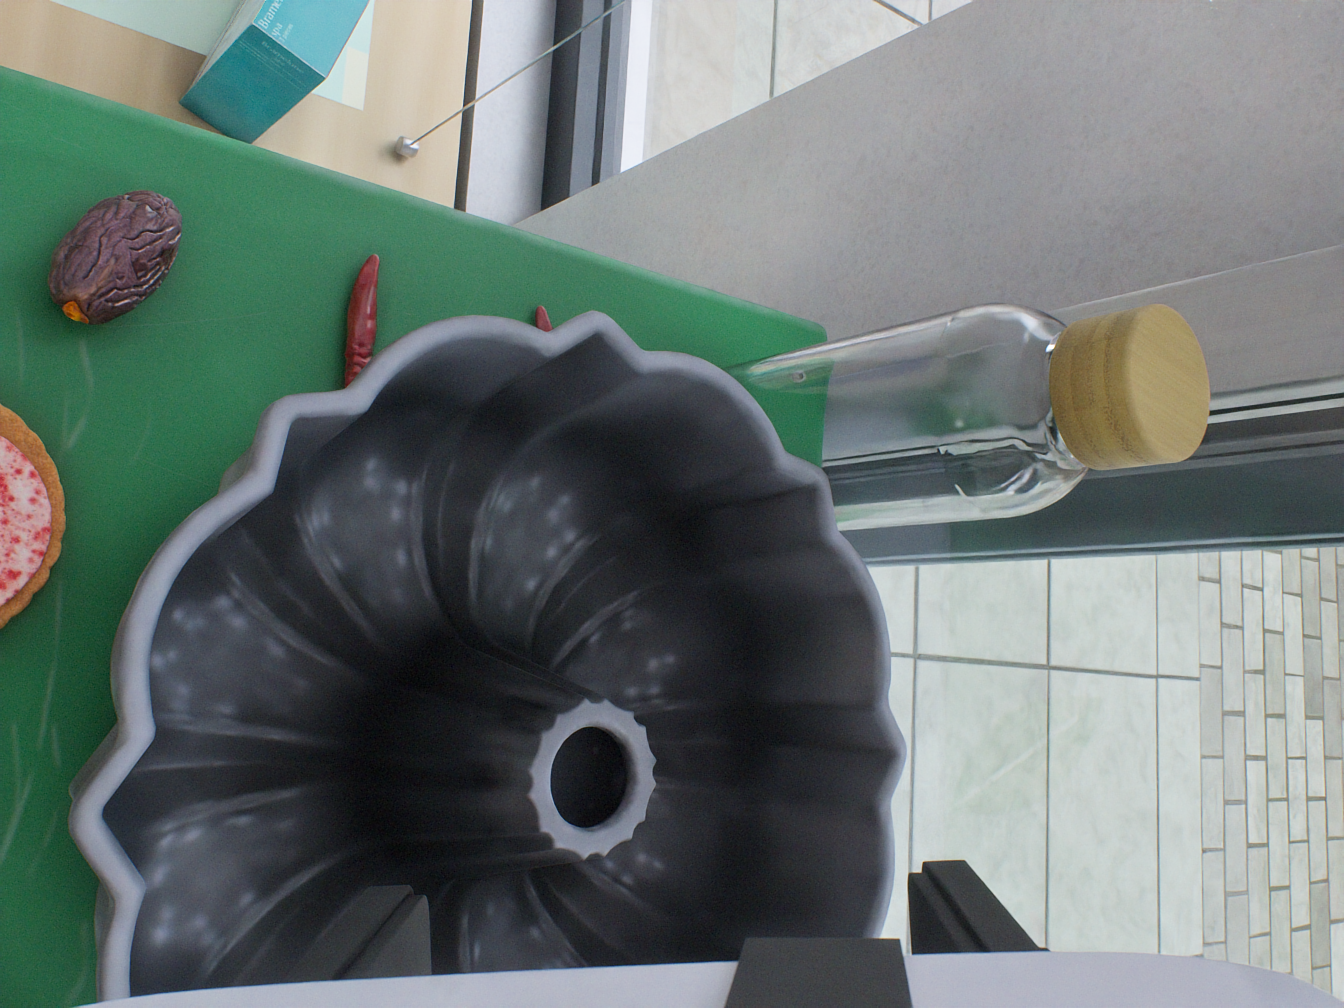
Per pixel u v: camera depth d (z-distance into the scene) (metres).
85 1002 0.336
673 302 0.494
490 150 1.149
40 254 0.346
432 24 1.122
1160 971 0.080
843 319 0.713
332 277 0.401
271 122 0.948
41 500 0.328
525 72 1.183
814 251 0.741
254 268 0.385
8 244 0.341
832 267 0.727
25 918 0.329
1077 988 0.077
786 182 0.771
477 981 0.083
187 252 0.372
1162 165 0.562
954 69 0.672
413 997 0.081
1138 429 0.332
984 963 0.082
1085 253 0.588
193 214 0.374
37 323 0.344
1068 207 0.600
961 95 0.666
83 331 0.351
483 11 1.158
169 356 0.366
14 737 0.331
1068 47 0.614
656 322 0.487
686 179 0.858
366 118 1.071
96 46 0.932
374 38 1.083
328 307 0.400
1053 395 0.347
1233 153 0.535
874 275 0.698
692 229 0.844
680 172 0.865
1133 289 0.565
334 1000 0.081
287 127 1.024
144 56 0.954
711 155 0.838
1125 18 0.589
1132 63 0.583
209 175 0.379
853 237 0.716
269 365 0.385
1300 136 0.513
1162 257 0.555
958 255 0.651
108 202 0.343
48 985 0.331
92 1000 0.337
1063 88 0.612
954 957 0.083
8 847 0.328
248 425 0.379
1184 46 0.562
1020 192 0.624
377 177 1.072
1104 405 0.335
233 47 0.872
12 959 0.326
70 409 0.347
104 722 0.346
